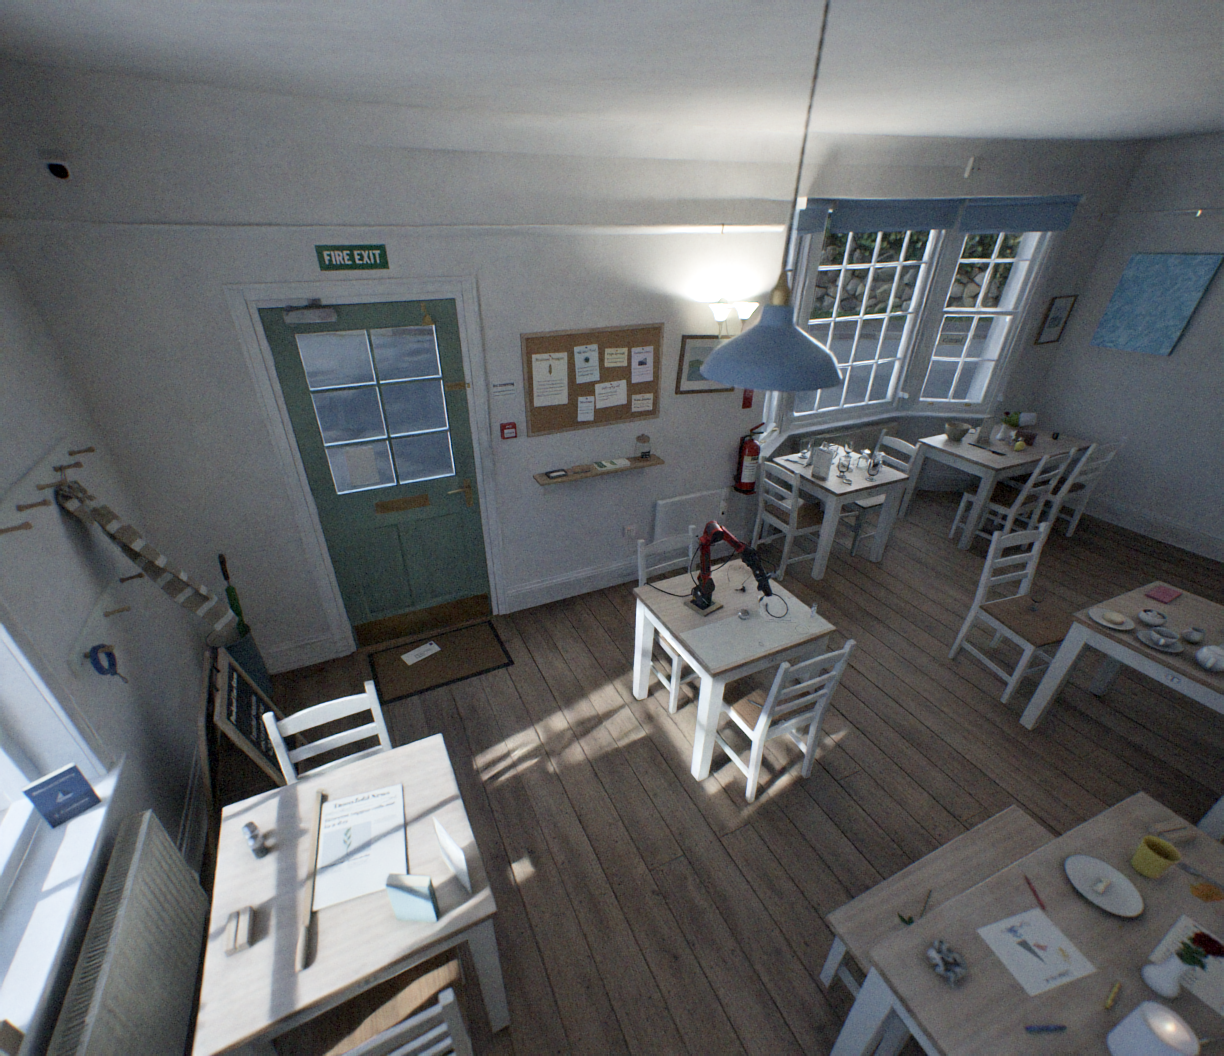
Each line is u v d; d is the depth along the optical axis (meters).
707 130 2.965
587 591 4.195
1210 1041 1.370
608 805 2.700
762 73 1.806
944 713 3.194
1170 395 4.637
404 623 3.696
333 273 2.647
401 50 1.570
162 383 2.578
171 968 1.851
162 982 1.777
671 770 2.878
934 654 3.618
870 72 1.824
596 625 3.871
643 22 1.320
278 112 2.303
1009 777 2.838
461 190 2.705
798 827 2.603
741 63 1.683
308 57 1.674
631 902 2.321
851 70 1.792
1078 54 1.728
